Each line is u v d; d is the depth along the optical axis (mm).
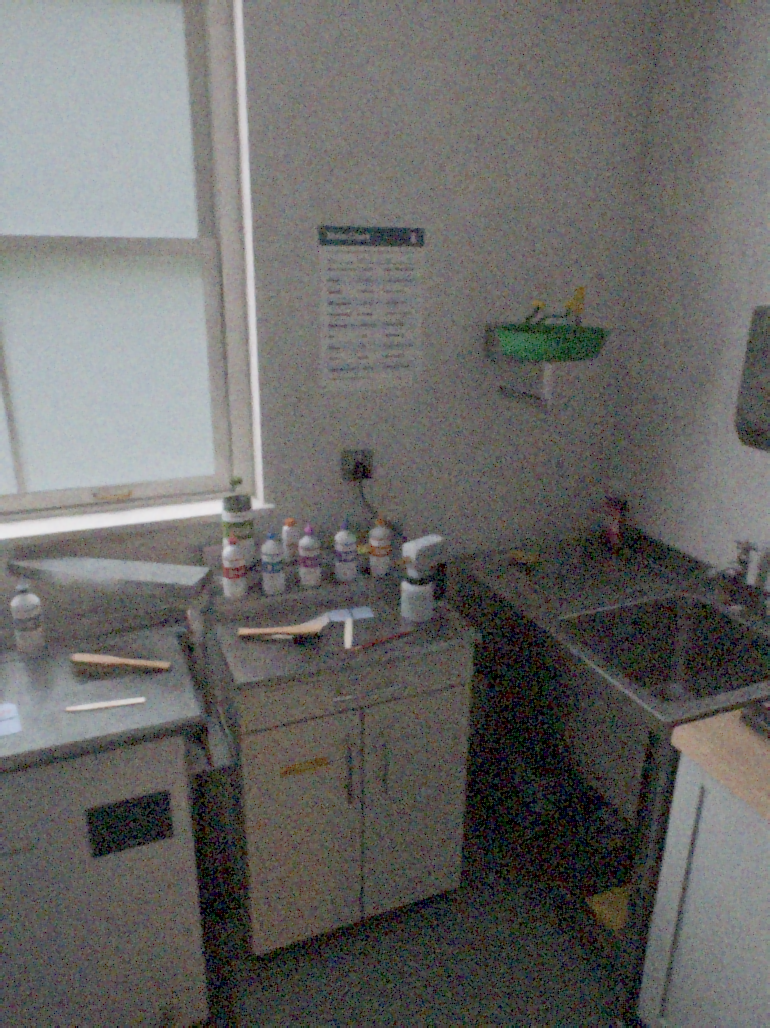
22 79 1706
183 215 1923
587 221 2167
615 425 2437
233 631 1835
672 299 2147
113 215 1861
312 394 2006
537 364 2251
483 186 2012
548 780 2155
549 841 2131
